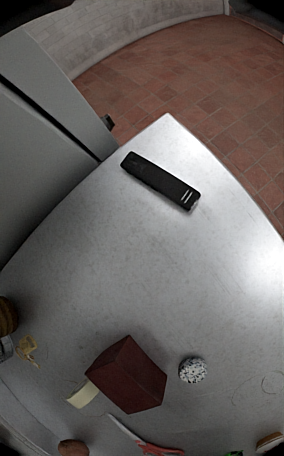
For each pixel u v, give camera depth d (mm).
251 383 148
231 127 1002
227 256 168
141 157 182
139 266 189
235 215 168
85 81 1312
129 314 189
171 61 1120
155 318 182
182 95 1090
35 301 222
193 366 154
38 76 91
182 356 172
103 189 203
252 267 161
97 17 779
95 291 200
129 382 134
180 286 178
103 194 202
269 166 937
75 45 993
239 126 988
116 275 194
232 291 165
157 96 1133
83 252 205
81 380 202
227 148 1007
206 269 172
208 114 1041
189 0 736
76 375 204
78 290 205
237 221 167
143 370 154
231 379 155
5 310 203
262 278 158
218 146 1021
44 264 219
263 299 156
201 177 177
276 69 885
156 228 186
